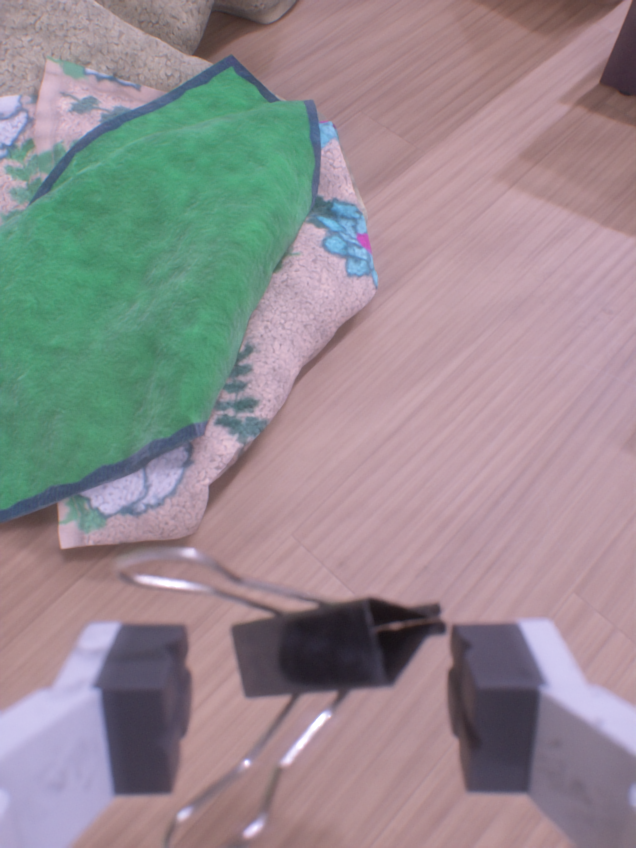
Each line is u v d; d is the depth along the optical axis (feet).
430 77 1.135
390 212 1.009
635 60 1.049
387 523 0.803
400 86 1.126
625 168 1.041
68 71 0.971
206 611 0.762
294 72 1.145
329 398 0.876
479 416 0.862
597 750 0.262
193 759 0.697
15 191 0.948
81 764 0.282
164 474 0.753
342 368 0.895
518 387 0.879
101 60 0.990
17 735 0.257
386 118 1.094
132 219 0.840
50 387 0.790
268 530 0.801
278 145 0.863
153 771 0.301
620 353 0.899
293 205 0.856
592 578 0.772
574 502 0.811
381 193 1.025
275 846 0.663
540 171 1.040
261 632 0.362
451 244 0.981
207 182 0.836
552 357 0.898
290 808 0.677
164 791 0.304
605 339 0.909
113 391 0.778
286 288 0.852
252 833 0.262
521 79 1.130
